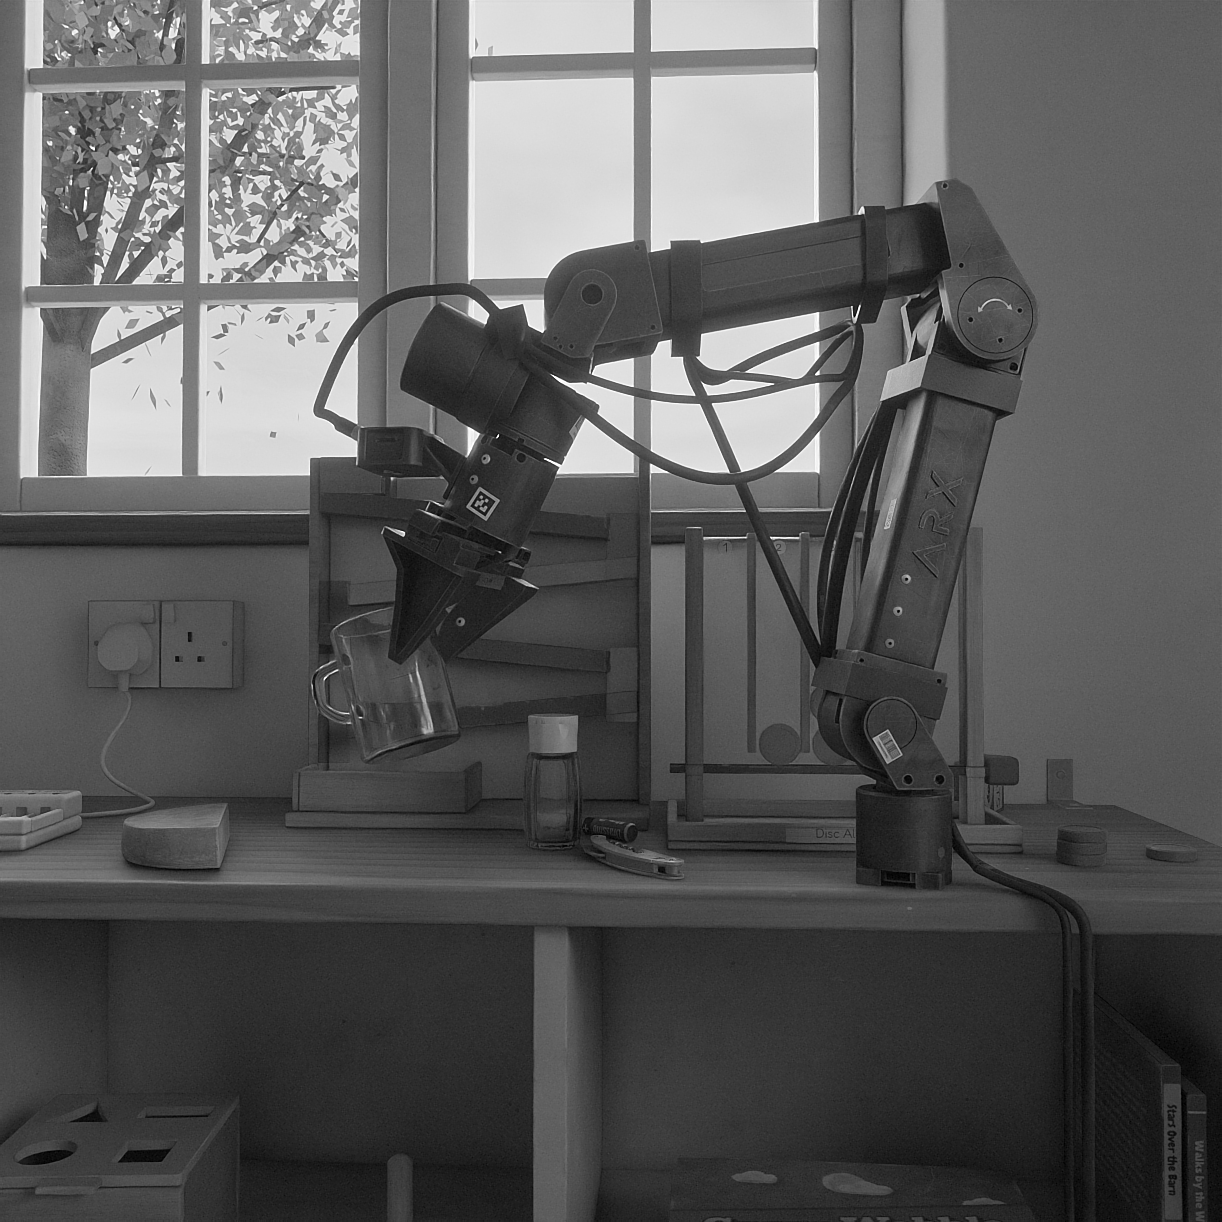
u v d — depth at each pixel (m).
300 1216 1.030
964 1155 1.104
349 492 1.035
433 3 1.403
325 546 1.056
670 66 1.411
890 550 0.752
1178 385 1.136
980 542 0.919
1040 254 1.146
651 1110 1.121
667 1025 1.122
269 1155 1.141
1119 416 1.139
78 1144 0.865
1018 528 1.142
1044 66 1.150
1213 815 1.125
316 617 1.037
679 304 0.742
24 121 1.447
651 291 0.740
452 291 0.755
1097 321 1.142
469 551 0.711
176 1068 1.148
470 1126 1.131
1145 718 1.131
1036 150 1.149
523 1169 1.121
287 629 1.180
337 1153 1.137
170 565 1.188
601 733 1.049
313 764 1.028
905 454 0.769
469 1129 1.131
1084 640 1.136
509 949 1.132
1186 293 1.138
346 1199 1.061
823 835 0.869
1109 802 1.131
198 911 0.757
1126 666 1.133
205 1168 0.872
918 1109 1.107
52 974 1.049
